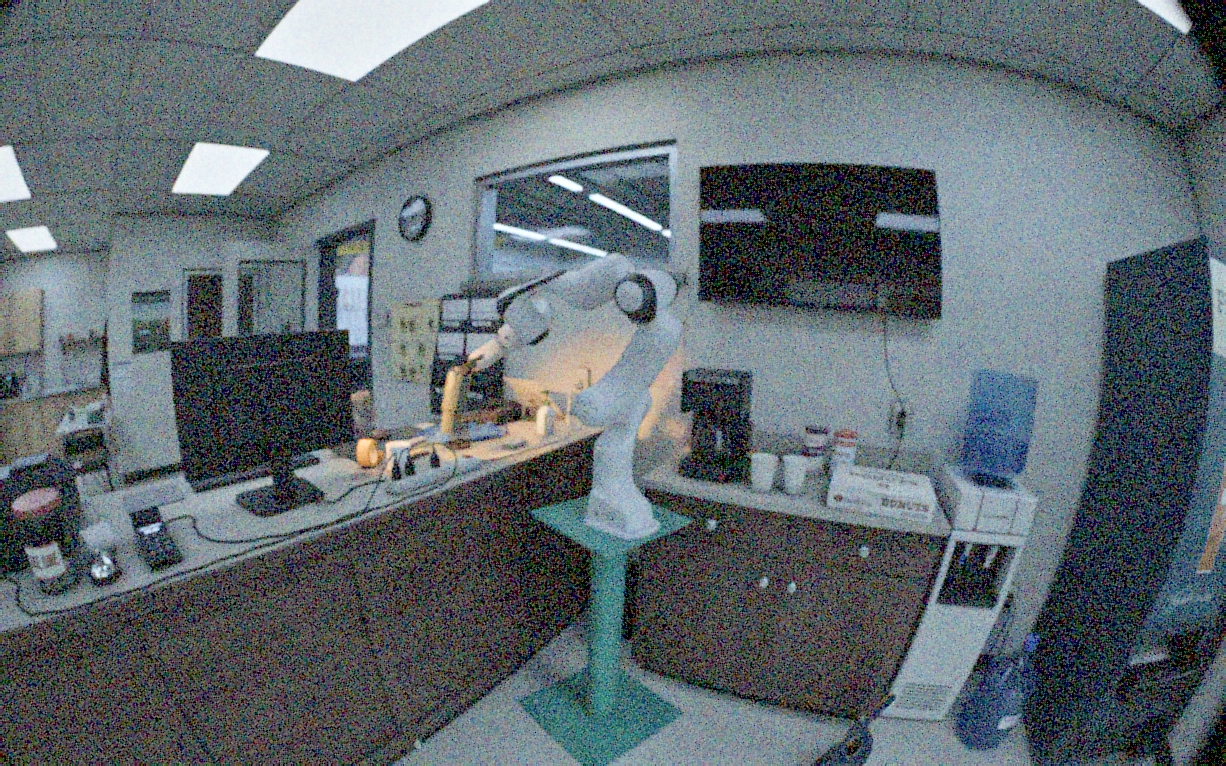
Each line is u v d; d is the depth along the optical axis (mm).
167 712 467
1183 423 393
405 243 2719
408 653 1126
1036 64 758
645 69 1753
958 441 1337
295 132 2089
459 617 1314
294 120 1926
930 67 1116
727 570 1397
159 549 570
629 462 1253
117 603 412
